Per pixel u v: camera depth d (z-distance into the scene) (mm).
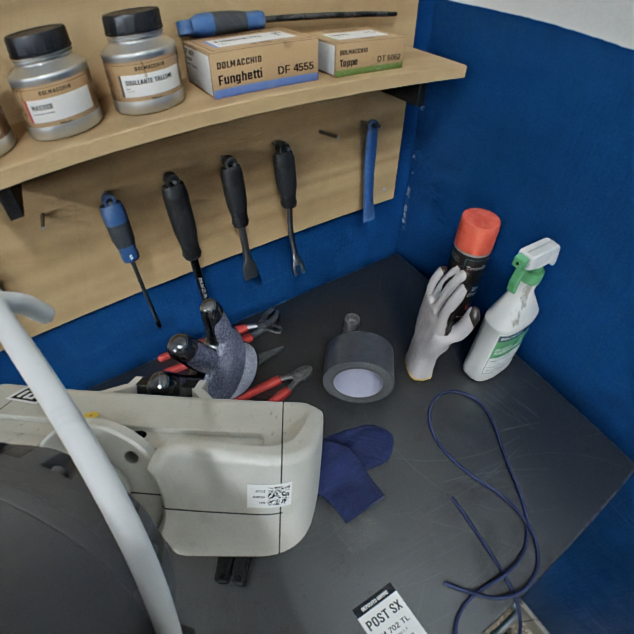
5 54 345
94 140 344
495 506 551
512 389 686
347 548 517
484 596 465
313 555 511
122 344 702
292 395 677
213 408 209
